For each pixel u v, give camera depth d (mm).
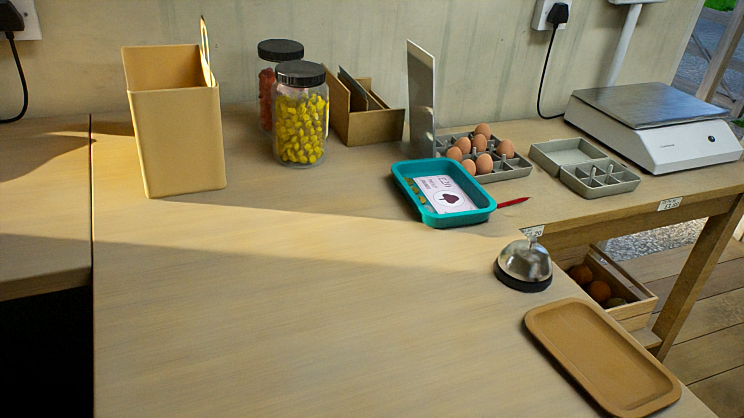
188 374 594
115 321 649
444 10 1290
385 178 981
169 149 835
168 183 865
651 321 2079
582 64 1551
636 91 1517
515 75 1478
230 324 659
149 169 838
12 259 726
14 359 1328
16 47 996
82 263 729
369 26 1237
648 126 1340
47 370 1383
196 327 651
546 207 1171
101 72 1072
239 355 621
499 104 1510
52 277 716
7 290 701
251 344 636
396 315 694
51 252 743
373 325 676
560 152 1385
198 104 815
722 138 1400
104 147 993
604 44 1543
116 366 596
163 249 766
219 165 881
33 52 1010
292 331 657
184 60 970
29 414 1434
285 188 926
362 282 741
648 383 630
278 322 668
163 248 768
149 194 861
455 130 1463
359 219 866
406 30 1279
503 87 1484
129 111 1125
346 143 1069
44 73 1035
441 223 851
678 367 1897
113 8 1022
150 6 1043
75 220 806
